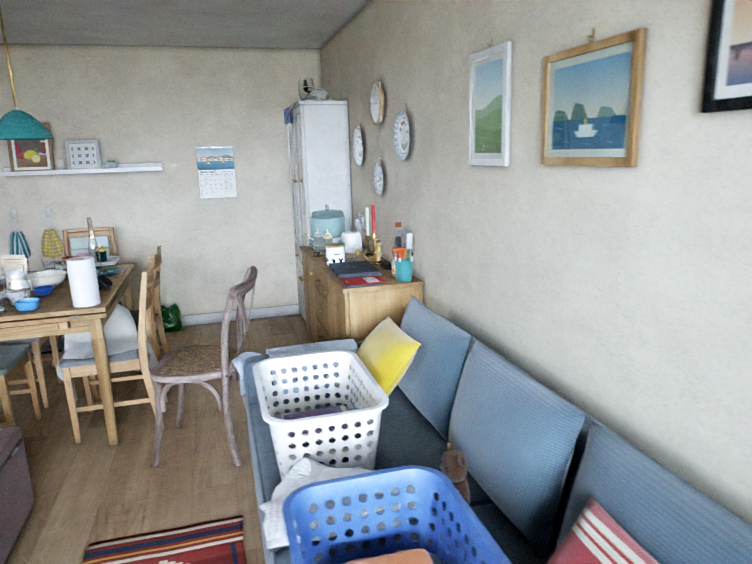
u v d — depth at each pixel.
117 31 3.911
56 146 4.432
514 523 1.497
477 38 2.087
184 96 4.603
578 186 1.593
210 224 4.875
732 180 1.120
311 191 4.116
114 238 4.443
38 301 2.764
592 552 1.033
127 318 3.279
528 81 1.788
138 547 2.165
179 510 2.393
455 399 1.872
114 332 3.229
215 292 5.012
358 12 3.578
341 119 4.063
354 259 3.503
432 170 2.629
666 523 1.023
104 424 3.189
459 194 2.366
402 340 2.159
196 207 4.814
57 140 4.425
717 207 1.159
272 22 3.787
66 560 2.115
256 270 2.842
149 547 2.163
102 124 4.486
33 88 4.307
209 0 3.202
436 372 2.032
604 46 1.412
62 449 2.928
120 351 2.993
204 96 4.644
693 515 1.005
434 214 2.656
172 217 4.779
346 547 1.499
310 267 3.746
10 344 3.294
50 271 3.296
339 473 1.674
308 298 3.963
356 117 3.863
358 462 1.763
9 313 2.696
